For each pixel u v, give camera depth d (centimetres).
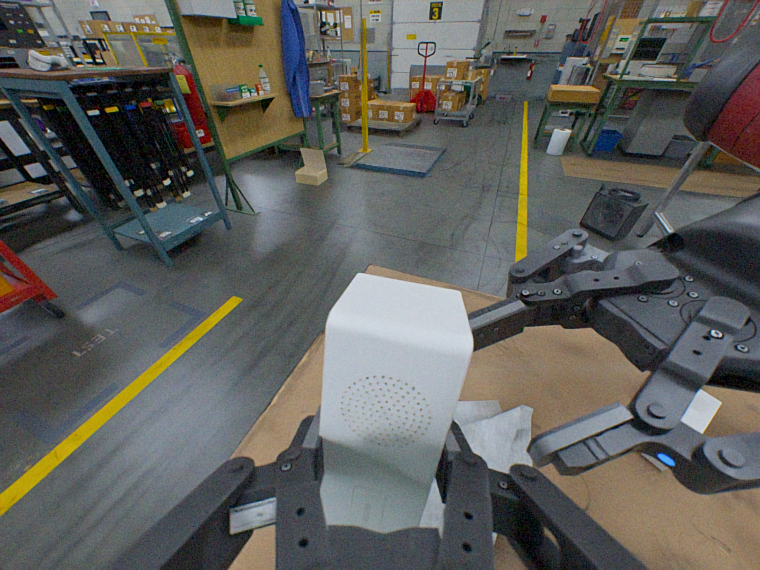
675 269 13.4
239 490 9.0
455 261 200.7
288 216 252.6
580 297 14.5
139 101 161.9
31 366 134.7
